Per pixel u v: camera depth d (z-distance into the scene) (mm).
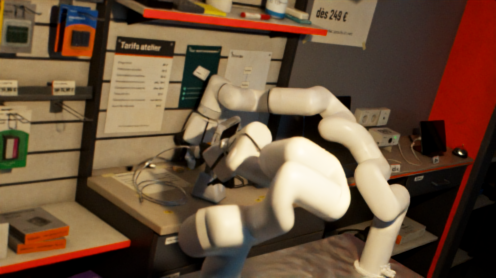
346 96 2987
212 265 1663
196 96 2330
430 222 3856
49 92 1869
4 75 1776
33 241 1798
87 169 2068
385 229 2234
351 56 2969
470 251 4457
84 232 1985
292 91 2182
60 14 1771
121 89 2078
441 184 3415
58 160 2022
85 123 2023
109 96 2056
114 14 1943
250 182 2403
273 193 1420
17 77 1806
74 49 1821
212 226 1490
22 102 1849
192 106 2336
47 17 1794
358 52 2996
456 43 3616
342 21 2805
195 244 1549
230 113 2498
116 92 2069
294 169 1416
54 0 1787
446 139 3769
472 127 3671
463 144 3606
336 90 2999
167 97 2235
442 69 3662
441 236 3920
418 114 3685
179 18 1917
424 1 3219
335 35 2812
